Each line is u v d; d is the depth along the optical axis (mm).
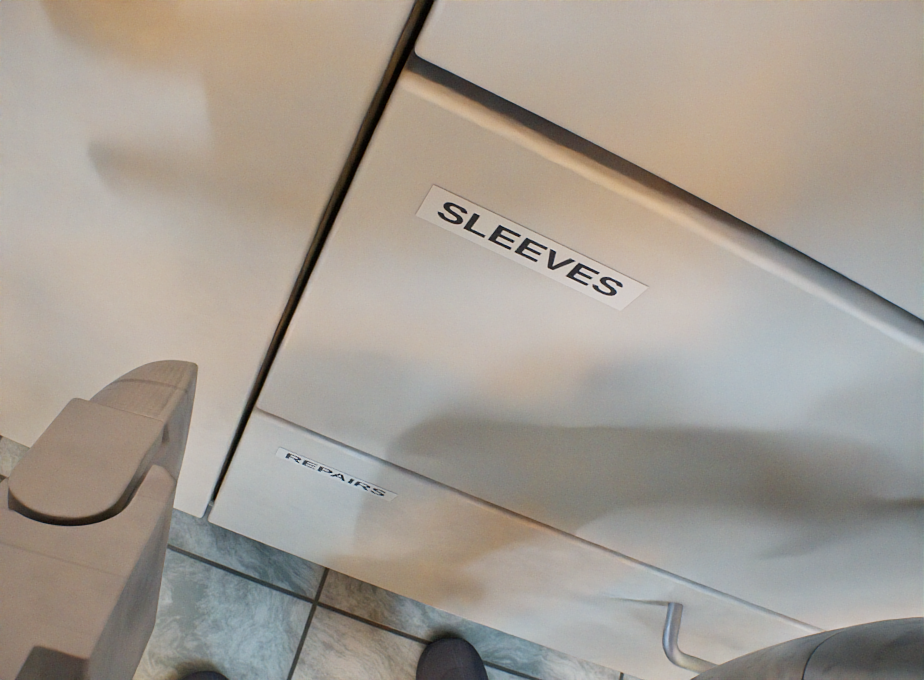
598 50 200
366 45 218
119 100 264
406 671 823
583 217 254
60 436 111
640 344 304
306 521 623
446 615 859
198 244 327
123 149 286
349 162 292
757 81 195
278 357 396
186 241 328
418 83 228
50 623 83
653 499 418
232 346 398
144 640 114
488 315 315
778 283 255
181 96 254
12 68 263
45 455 107
